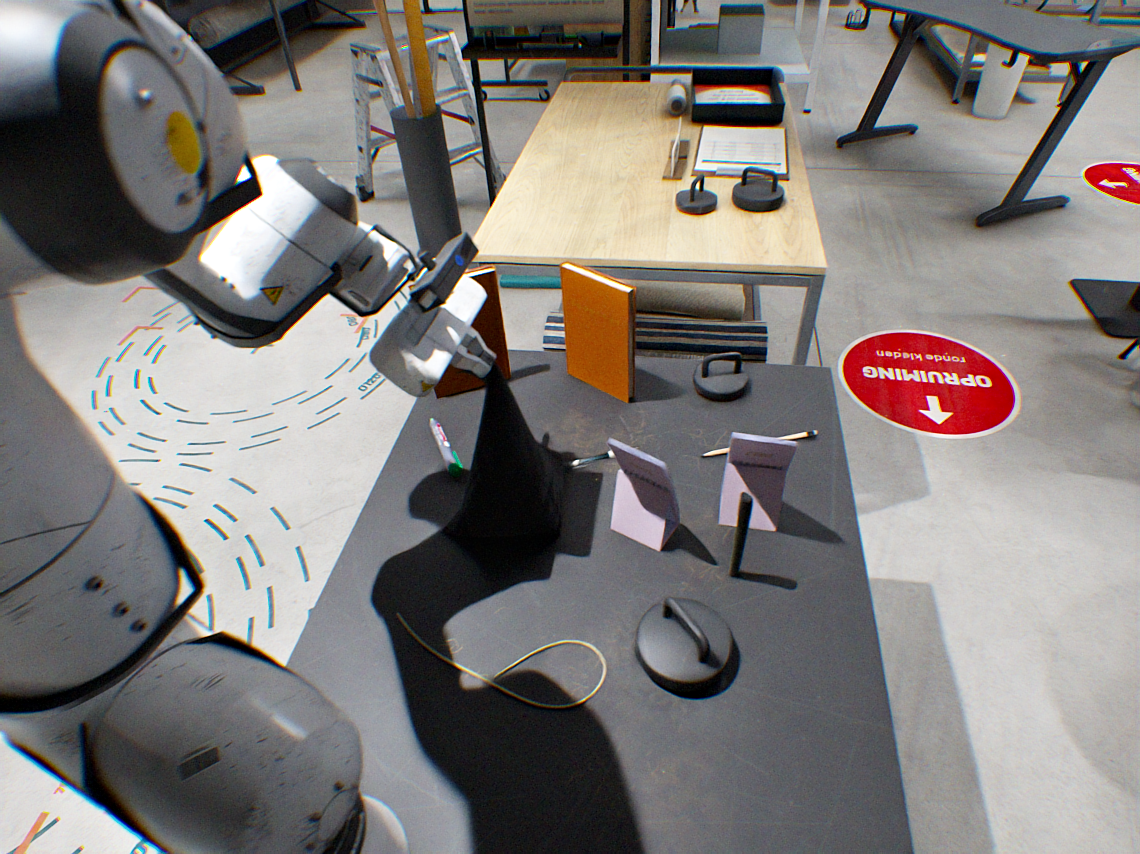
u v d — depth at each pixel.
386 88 2.929
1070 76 4.072
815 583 0.858
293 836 0.350
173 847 0.349
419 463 1.046
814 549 0.896
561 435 1.078
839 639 0.800
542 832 0.664
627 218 1.438
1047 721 1.455
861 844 0.641
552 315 2.206
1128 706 1.467
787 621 0.821
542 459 0.911
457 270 0.723
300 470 2.128
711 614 0.796
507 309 2.742
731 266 1.290
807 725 0.728
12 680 0.277
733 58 4.377
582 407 1.124
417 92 2.725
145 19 0.336
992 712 1.477
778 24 5.928
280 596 1.788
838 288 2.750
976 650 1.586
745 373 1.136
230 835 0.337
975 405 2.206
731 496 0.906
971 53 4.080
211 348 2.643
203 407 2.379
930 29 4.900
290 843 0.350
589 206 1.488
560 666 0.792
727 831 0.656
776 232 1.366
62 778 0.377
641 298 2.290
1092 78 2.735
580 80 4.564
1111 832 1.289
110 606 0.294
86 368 2.588
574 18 2.370
